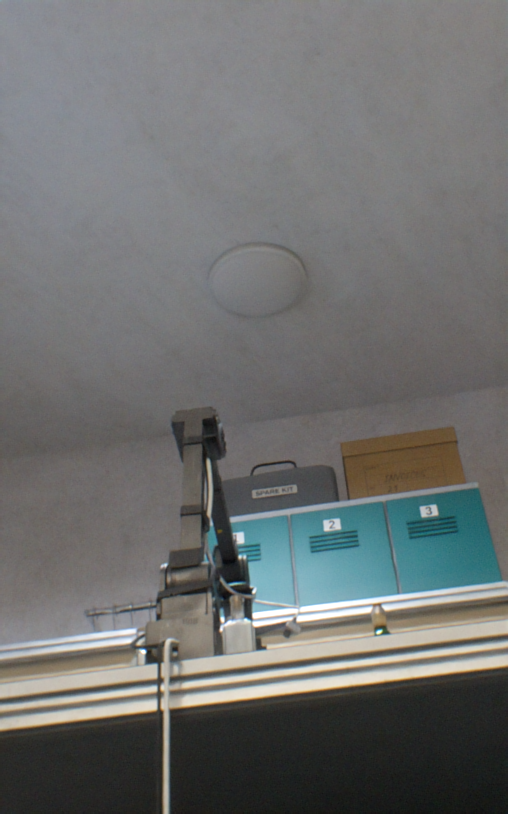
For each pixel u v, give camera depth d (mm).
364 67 2508
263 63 2470
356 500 2880
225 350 3332
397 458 3034
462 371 3556
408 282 3156
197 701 1203
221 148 2664
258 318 3221
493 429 3524
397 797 1752
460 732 1500
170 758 1461
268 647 2451
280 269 2976
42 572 3344
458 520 2774
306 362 3426
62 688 1219
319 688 1200
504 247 3074
